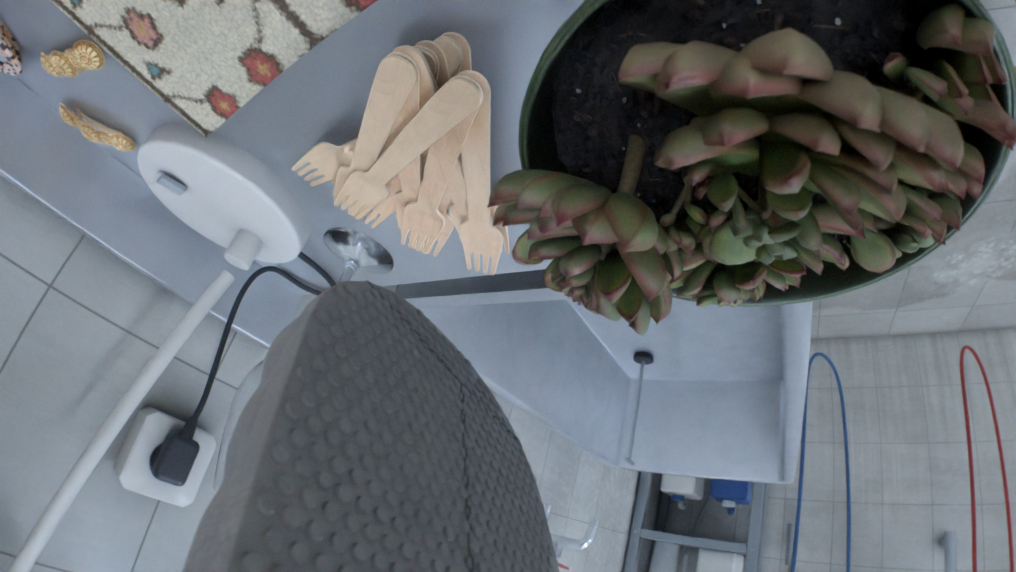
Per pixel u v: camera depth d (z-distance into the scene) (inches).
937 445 51.51
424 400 4.12
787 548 54.70
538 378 36.23
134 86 10.50
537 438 40.05
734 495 57.18
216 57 8.57
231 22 7.65
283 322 20.43
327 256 16.72
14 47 9.59
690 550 65.61
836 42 2.79
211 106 10.10
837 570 51.40
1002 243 40.21
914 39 2.52
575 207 3.20
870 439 58.48
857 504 54.75
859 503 54.65
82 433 13.28
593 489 49.59
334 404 2.91
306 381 2.79
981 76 1.99
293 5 7.09
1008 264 42.23
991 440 46.47
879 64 2.82
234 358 18.97
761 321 35.49
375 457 2.97
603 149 4.64
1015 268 42.17
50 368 12.64
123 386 14.83
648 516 67.14
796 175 2.48
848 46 2.83
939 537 44.98
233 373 18.85
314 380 2.88
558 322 39.79
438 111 7.40
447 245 13.64
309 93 9.44
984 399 49.79
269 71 8.66
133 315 15.46
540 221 3.69
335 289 3.80
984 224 39.42
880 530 50.74
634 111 4.07
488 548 3.48
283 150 11.56
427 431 3.82
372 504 2.64
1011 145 2.15
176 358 16.78
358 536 2.36
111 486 13.82
